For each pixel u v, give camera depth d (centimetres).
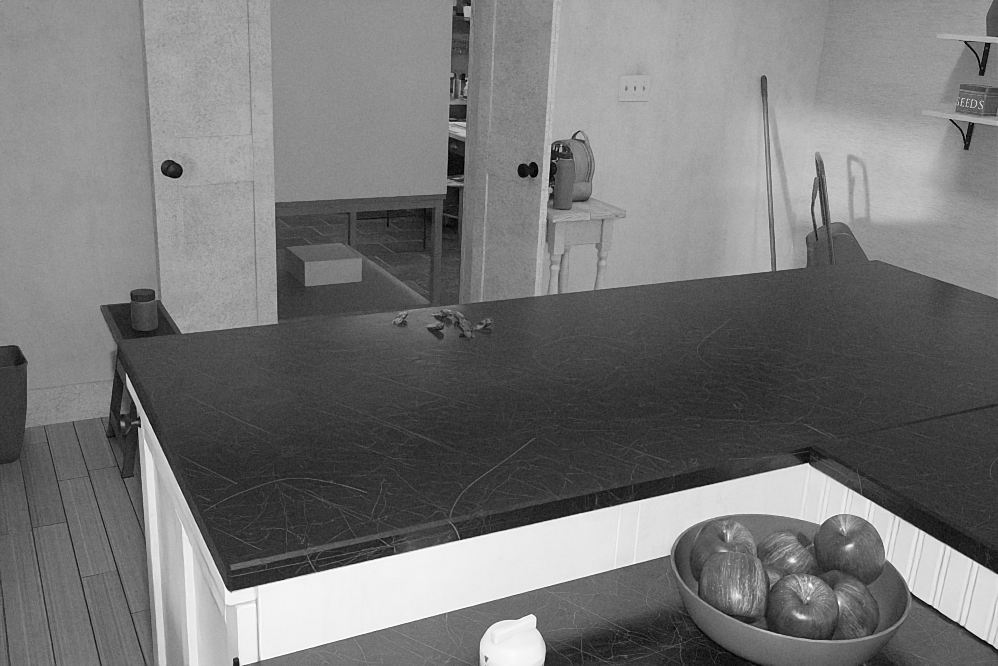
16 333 357.0
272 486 117.2
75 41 337.0
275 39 436.4
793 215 512.7
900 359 170.4
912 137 447.2
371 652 110.0
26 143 339.7
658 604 121.4
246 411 136.7
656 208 470.9
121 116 350.8
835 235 405.9
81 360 370.3
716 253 496.7
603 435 135.2
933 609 123.5
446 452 127.9
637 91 445.4
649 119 453.5
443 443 130.3
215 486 116.5
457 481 120.6
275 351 158.9
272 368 152.0
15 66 331.2
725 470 130.0
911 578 125.9
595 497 120.9
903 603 110.8
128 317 340.5
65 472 336.4
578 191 409.6
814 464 135.7
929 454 134.9
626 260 472.3
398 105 471.6
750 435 137.7
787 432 139.3
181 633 150.3
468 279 443.7
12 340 357.1
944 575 121.8
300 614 108.9
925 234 446.6
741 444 134.8
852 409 148.4
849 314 193.5
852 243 405.4
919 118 442.9
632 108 447.5
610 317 184.2
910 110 446.6
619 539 127.8
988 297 209.9
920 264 450.7
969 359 172.2
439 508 114.2
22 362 339.4
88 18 336.7
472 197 431.4
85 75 341.6
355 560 107.7
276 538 106.5
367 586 111.9
